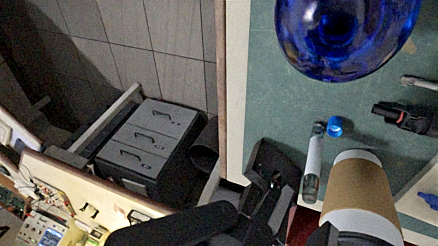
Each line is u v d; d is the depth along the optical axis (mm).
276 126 273
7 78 2147
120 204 1040
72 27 1642
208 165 1547
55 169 1110
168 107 1603
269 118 270
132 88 1646
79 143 1314
